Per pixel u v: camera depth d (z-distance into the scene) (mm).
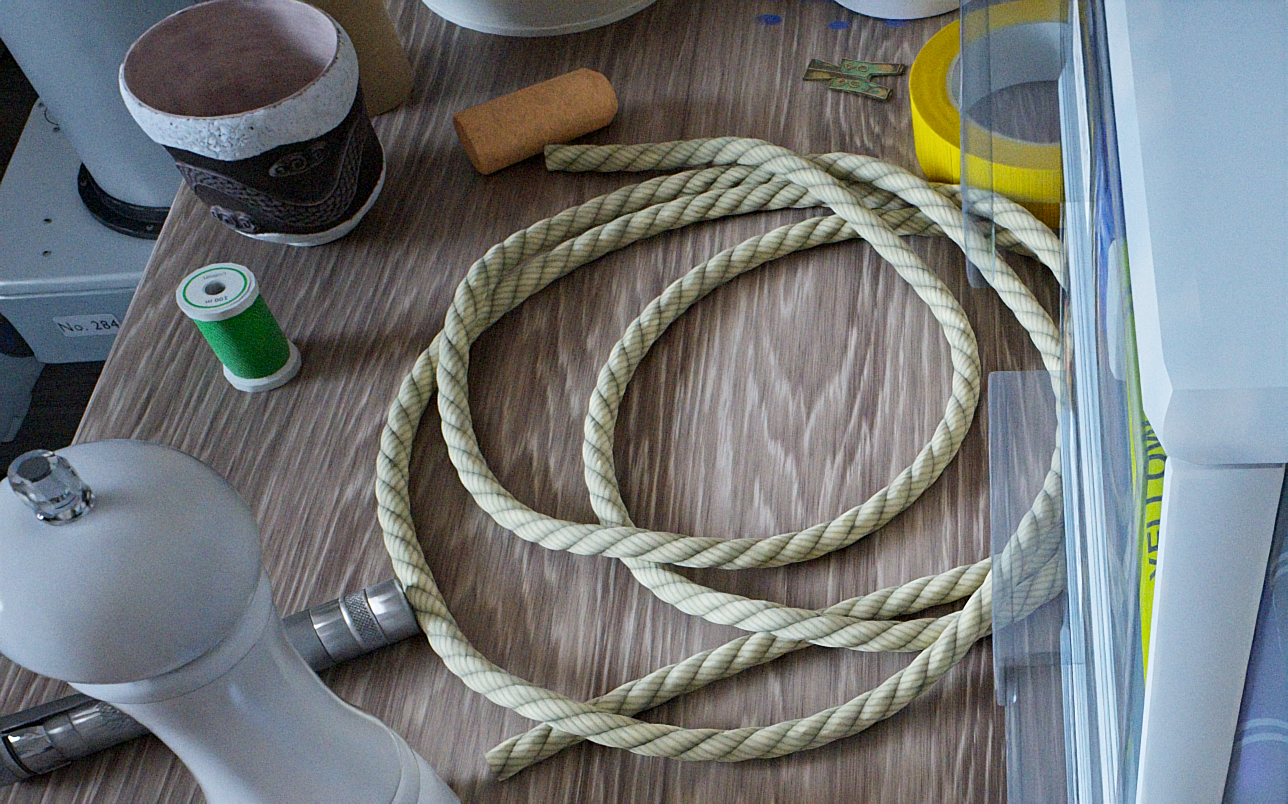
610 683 438
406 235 540
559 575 459
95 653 275
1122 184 131
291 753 333
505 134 545
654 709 434
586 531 446
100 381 499
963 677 442
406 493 468
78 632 271
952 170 544
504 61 596
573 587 457
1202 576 131
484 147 543
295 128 482
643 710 431
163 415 491
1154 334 116
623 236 533
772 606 431
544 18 600
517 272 517
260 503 472
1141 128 128
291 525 467
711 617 436
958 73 566
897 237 526
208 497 286
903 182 532
